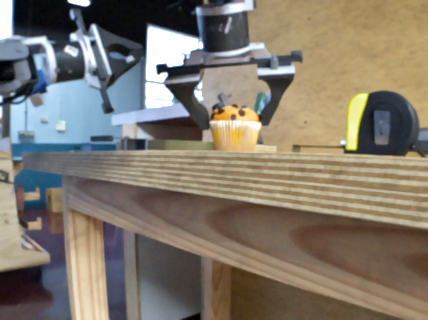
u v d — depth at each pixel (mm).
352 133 347
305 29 906
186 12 6992
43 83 458
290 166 239
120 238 3729
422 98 709
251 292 1137
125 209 570
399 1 713
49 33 5168
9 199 2132
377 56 772
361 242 285
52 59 416
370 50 783
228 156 281
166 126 1710
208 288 1143
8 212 2136
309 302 976
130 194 553
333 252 305
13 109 4973
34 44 421
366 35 784
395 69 745
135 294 1708
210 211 418
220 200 404
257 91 1050
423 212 177
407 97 733
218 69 1162
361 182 203
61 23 5275
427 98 701
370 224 278
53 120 5455
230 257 400
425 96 703
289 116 975
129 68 513
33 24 4965
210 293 1138
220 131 432
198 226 437
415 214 181
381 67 769
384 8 741
